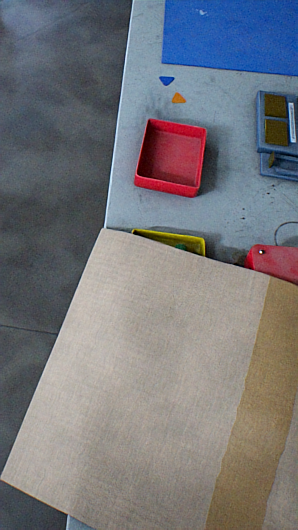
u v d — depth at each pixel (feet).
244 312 1.821
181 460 1.617
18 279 5.226
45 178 6.014
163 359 1.780
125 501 1.560
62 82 7.028
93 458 1.635
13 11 8.033
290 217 2.210
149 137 2.490
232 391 1.675
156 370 1.765
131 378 1.764
